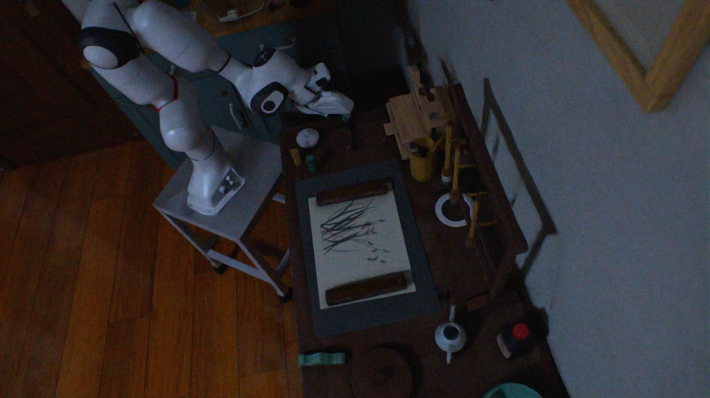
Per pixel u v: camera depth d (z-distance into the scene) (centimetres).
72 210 239.4
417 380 99.2
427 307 107.2
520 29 78.0
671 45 40.3
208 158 140.3
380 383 97.0
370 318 107.9
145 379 185.3
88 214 236.3
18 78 213.9
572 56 62.4
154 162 248.8
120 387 185.0
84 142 255.1
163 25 97.3
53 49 203.8
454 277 110.4
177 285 206.3
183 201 154.8
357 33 222.9
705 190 42.9
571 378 89.3
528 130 84.5
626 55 47.5
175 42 99.9
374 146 135.5
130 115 198.3
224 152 146.2
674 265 49.9
